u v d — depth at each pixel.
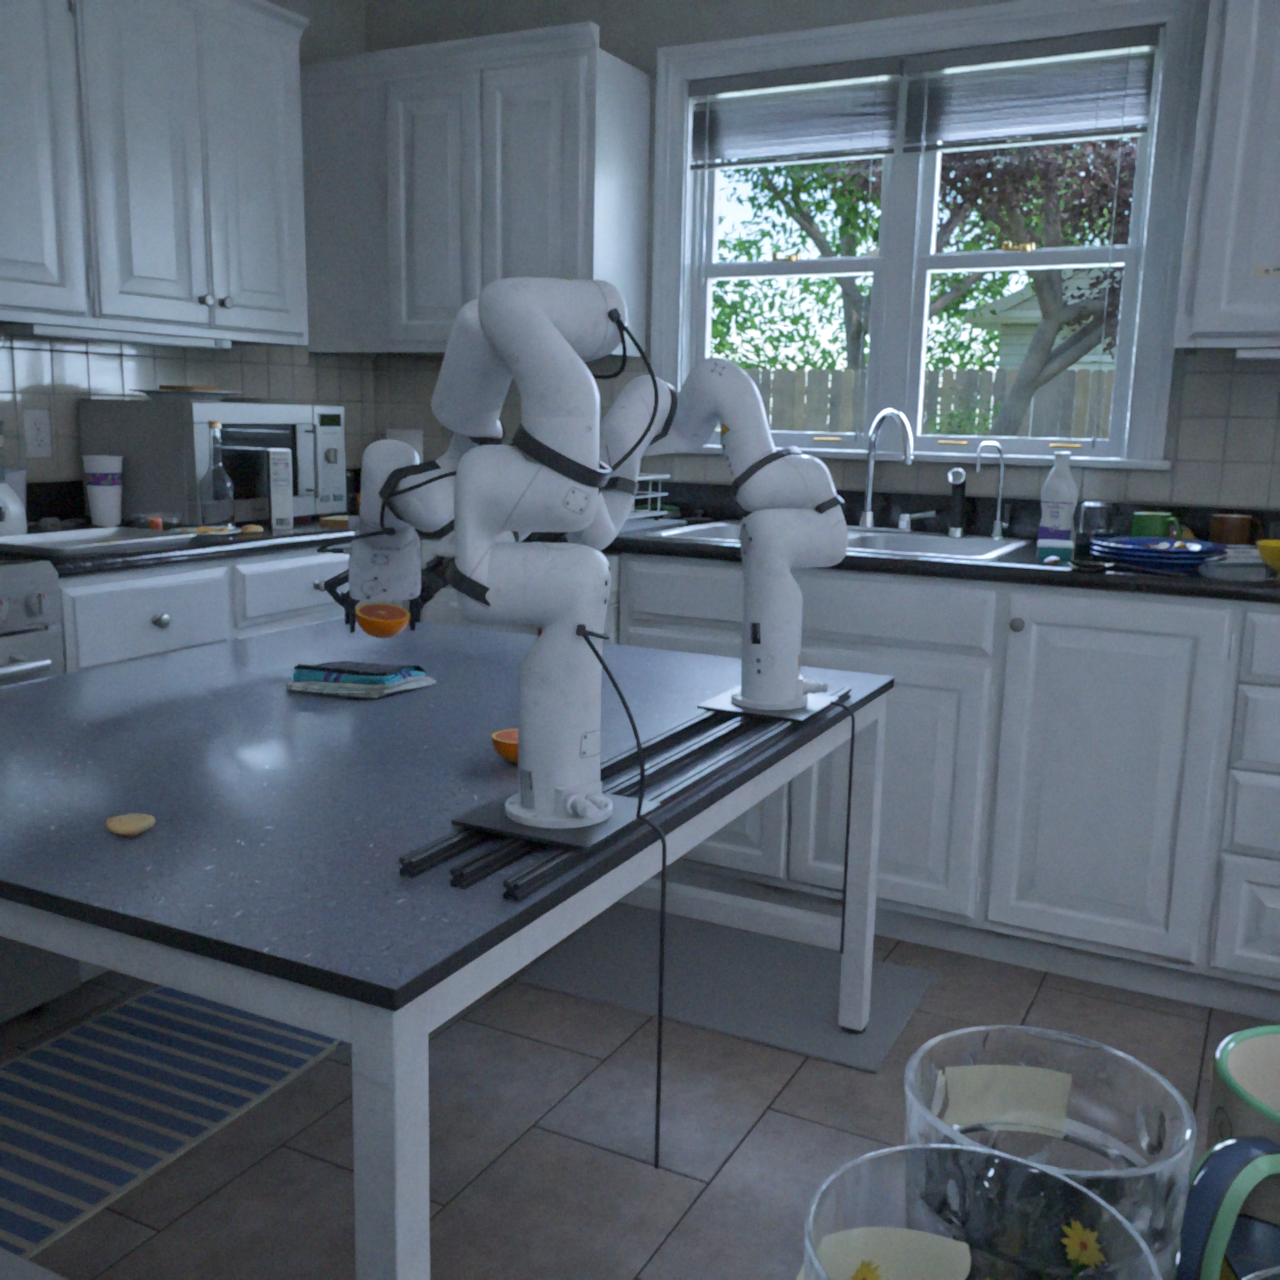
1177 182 2.911
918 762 2.772
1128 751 2.562
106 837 1.428
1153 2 2.885
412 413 4.037
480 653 2.538
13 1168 2.011
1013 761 2.673
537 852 1.405
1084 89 2.981
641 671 2.394
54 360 3.052
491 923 1.209
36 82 2.597
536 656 1.395
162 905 1.238
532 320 1.308
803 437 3.504
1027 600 2.609
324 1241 1.856
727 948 2.867
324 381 3.887
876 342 3.369
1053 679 2.610
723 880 3.154
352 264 3.693
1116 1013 2.616
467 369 1.470
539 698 1.399
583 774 1.421
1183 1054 2.455
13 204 2.574
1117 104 2.953
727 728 1.892
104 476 2.939
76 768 1.692
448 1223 1.901
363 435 4.072
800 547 1.968
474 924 1.206
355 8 3.857
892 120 3.196
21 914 1.307
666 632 3.026
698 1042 2.456
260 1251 1.832
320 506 3.295
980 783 2.721
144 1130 2.119
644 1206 1.949
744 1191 1.992
